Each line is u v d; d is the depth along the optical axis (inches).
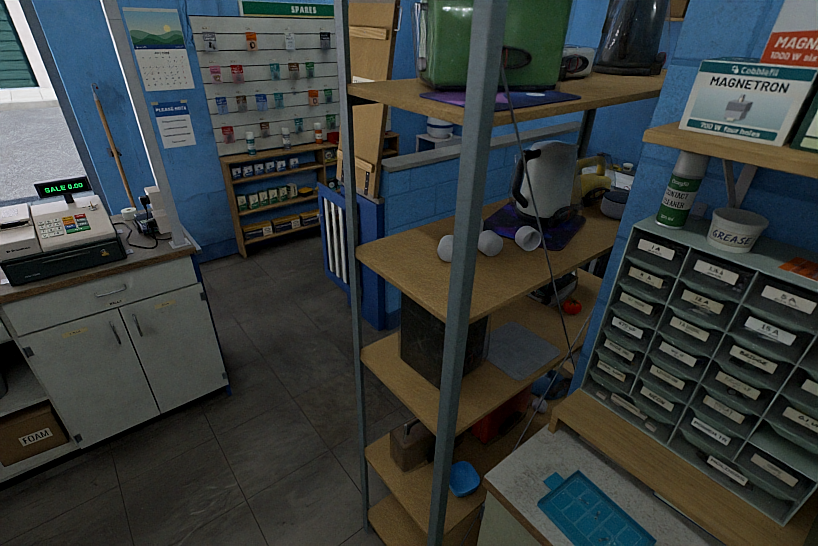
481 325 44.11
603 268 116.41
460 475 55.76
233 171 129.59
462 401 43.61
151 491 73.66
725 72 26.40
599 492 38.31
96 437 76.71
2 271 64.17
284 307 119.55
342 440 83.15
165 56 110.31
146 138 63.10
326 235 116.68
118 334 71.47
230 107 124.18
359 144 92.13
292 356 102.76
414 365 46.56
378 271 39.47
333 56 136.63
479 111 24.28
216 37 114.91
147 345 75.31
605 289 46.09
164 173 66.47
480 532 44.12
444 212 106.23
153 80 110.85
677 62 34.77
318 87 137.81
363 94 32.73
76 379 70.40
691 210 37.19
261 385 94.66
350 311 118.71
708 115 27.72
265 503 72.34
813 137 24.38
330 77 138.90
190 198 128.60
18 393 70.40
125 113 110.28
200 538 67.43
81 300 65.93
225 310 117.53
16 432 70.79
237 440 82.58
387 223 96.31
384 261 40.53
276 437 83.36
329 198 107.28
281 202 142.79
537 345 51.20
